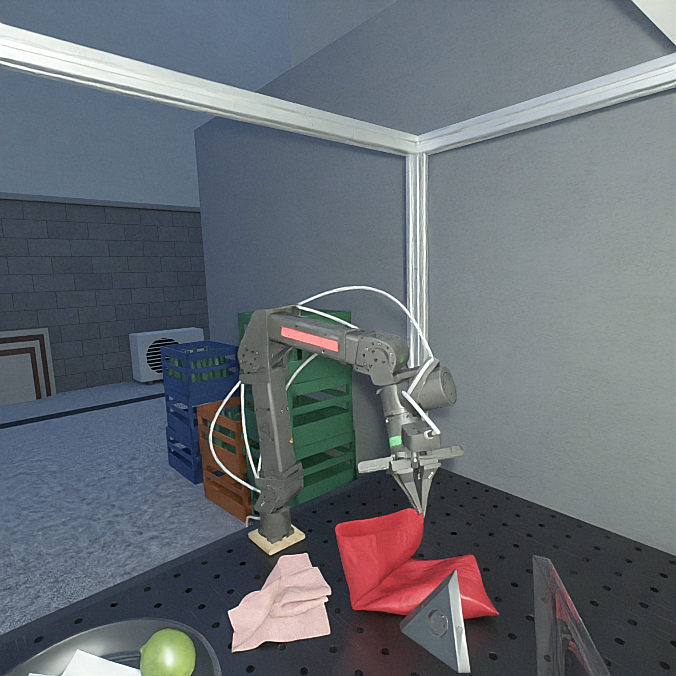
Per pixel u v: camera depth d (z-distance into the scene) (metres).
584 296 1.393
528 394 1.570
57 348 5.101
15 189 6.725
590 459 1.439
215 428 2.456
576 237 1.390
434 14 1.672
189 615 0.715
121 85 0.668
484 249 1.630
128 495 2.657
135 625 0.654
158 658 0.567
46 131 6.901
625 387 1.338
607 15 1.263
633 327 1.303
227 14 8.533
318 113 0.897
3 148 6.593
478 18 1.545
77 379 5.259
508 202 1.541
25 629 0.704
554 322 1.472
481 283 1.656
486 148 1.578
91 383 5.358
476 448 1.761
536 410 1.555
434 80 1.704
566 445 1.492
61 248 5.035
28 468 3.092
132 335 5.355
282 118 0.845
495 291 1.618
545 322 1.494
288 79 2.373
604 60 1.280
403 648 0.640
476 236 1.649
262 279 2.815
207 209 3.272
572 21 1.330
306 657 0.630
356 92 2.015
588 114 1.326
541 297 1.494
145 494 2.662
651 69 0.734
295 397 2.337
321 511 1.010
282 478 0.846
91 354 5.328
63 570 1.994
